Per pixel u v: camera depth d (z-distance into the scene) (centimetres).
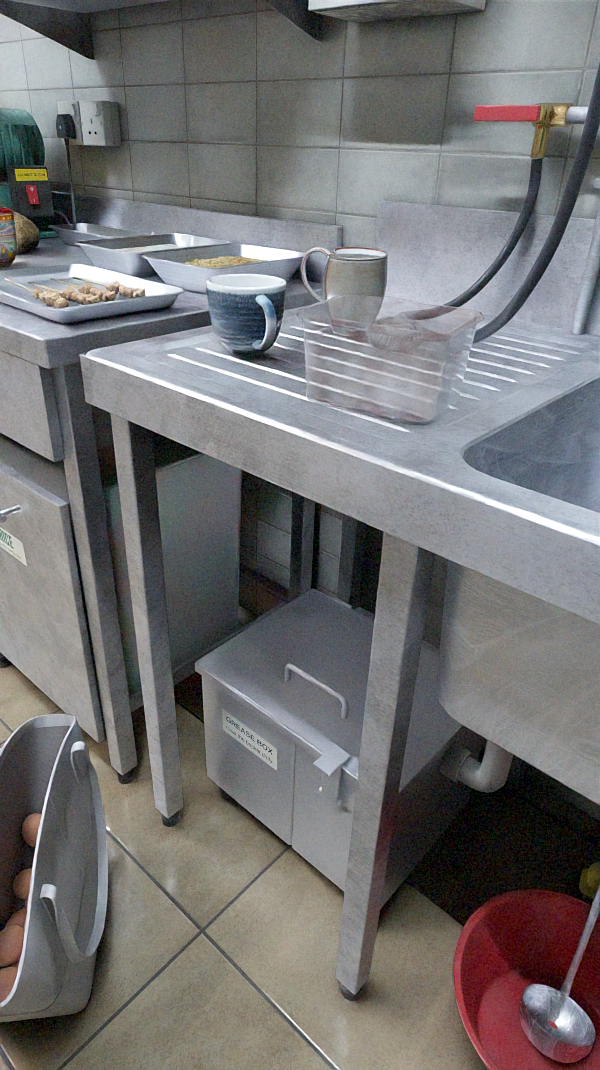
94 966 102.8
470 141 99.9
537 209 97.0
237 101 125.7
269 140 124.0
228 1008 99.1
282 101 119.2
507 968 104.0
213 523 132.9
